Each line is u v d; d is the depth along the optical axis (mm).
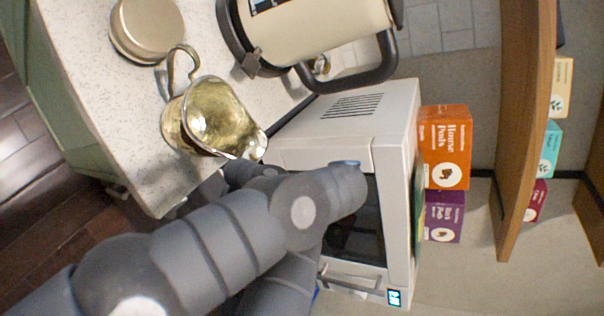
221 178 365
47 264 631
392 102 414
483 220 730
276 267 75
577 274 617
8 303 484
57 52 145
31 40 277
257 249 57
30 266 577
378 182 327
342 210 83
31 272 577
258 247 58
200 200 360
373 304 1268
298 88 460
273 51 307
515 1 317
